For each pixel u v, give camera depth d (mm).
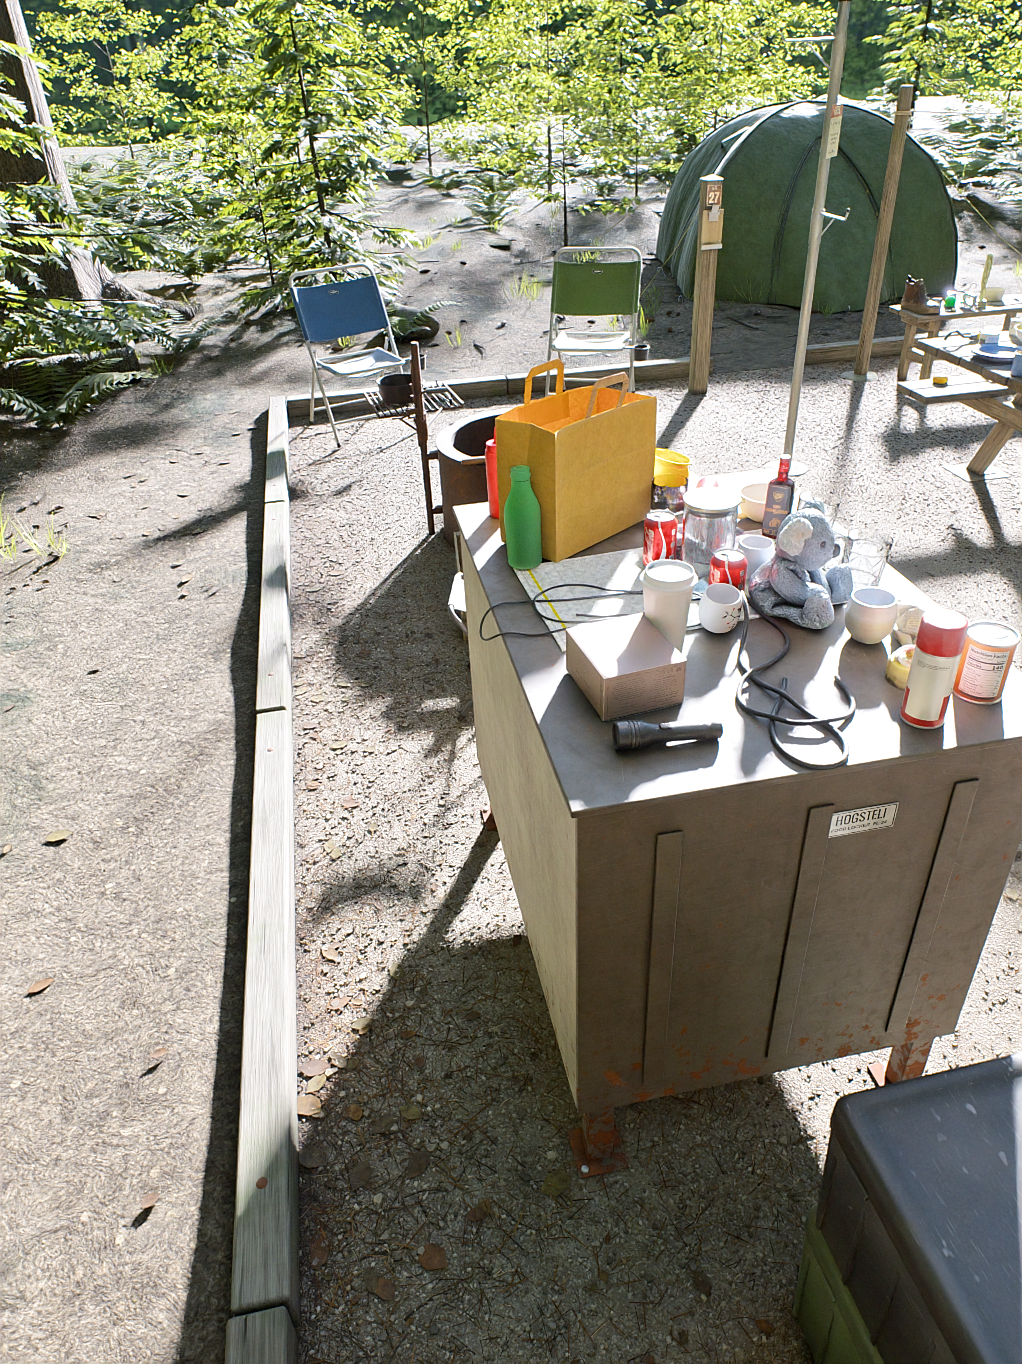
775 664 1596
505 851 2273
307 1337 1621
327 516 4611
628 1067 1678
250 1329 1534
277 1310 1557
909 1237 1155
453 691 3274
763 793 1376
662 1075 1704
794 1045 1745
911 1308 1180
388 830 2691
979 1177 1212
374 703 3233
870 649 1623
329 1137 1923
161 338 6929
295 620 3748
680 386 6164
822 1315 1484
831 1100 1944
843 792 1408
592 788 1346
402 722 3126
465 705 3200
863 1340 1331
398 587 3947
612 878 1409
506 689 1850
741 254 7757
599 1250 1719
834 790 1402
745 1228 1740
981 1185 1203
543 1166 1854
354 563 4158
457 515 2183
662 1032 1633
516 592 1853
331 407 5783
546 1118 1934
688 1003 1612
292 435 5657
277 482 4710
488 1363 1577
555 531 1905
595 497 1970
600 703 1472
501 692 1929
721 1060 1724
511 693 1790
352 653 3516
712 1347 1582
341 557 4215
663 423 5560
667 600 1536
